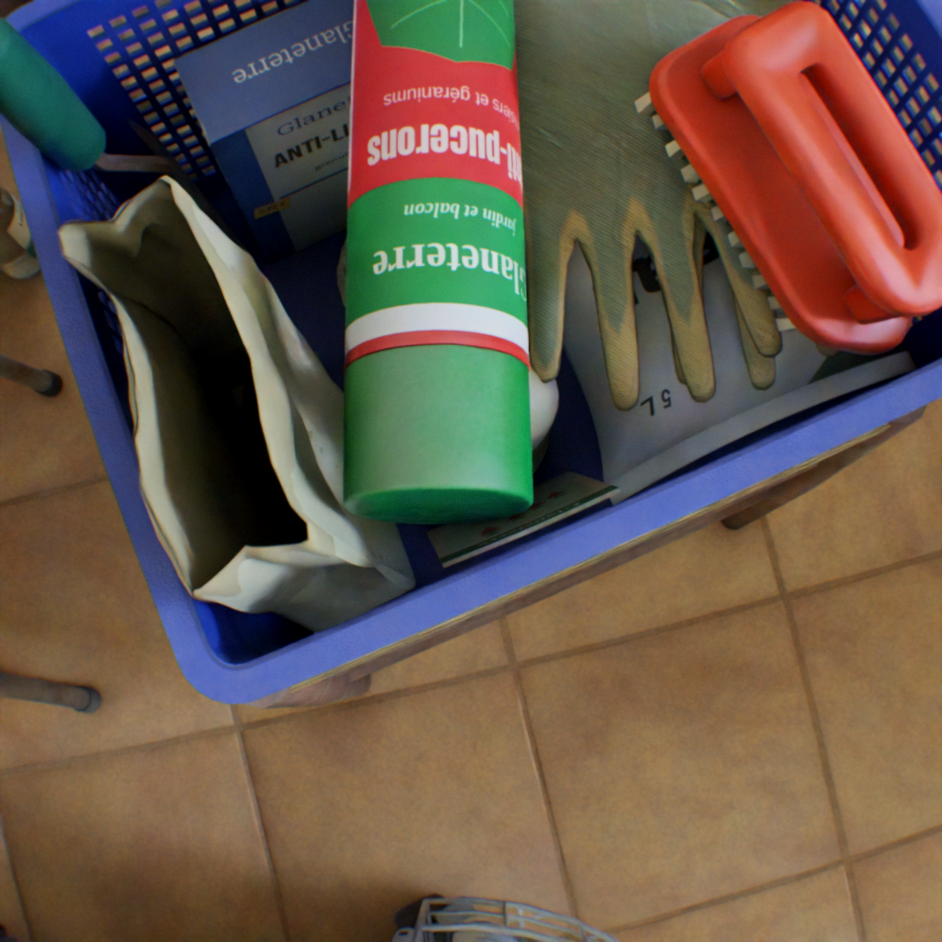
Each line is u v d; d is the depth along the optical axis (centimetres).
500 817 101.3
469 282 39.1
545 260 47.7
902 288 39.5
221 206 63.4
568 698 103.3
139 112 53.8
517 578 39.5
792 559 105.5
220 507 44.5
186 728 103.0
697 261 48.4
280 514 59.6
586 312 54.0
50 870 100.3
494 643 104.4
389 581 52.8
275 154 51.4
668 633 104.4
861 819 100.7
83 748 102.7
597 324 53.7
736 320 51.3
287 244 61.1
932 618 104.3
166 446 39.4
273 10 51.1
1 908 99.5
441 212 39.5
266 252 60.8
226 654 40.5
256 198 54.5
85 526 106.7
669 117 42.6
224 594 38.2
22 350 110.2
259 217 56.6
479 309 39.0
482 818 101.3
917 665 103.4
